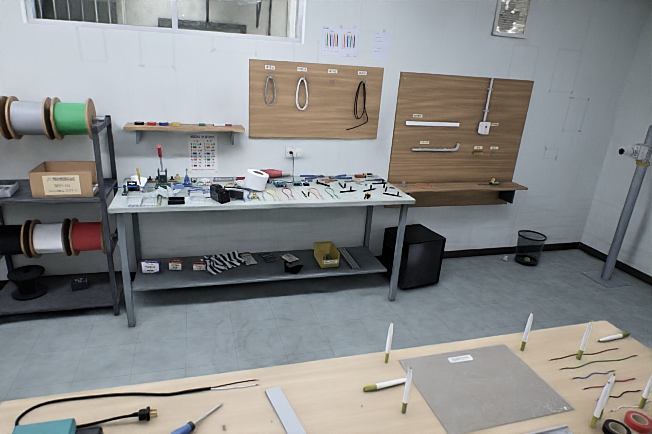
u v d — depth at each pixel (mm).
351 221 3735
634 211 4005
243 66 3047
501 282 3753
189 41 2896
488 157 3868
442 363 1325
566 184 4262
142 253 3325
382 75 3327
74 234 2813
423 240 3406
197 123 3098
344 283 3560
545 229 4398
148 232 3280
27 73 2704
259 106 3155
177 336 2748
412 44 3327
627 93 4021
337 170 3529
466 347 1410
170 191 2672
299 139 3349
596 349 1441
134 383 2331
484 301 3419
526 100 3767
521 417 1132
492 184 3837
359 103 3356
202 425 1044
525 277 3876
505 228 4244
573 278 3916
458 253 4184
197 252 3447
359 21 3156
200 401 1117
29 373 2346
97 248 2892
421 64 3405
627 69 3974
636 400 1216
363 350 2734
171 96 2987
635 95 3948
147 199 2580
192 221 3345
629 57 3932
